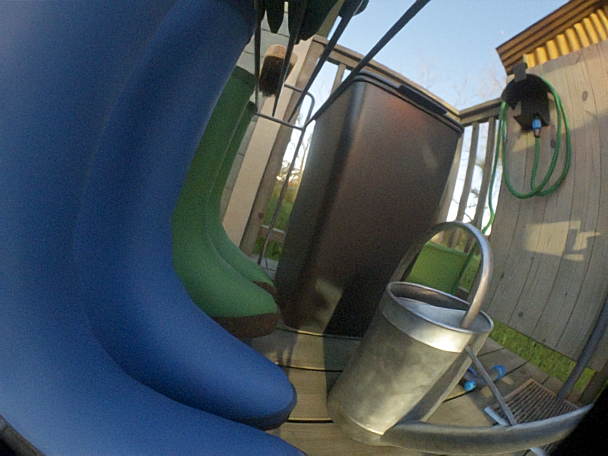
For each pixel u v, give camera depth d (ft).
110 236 0.450
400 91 1.497
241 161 2.948
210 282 0.945
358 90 1.517
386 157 1.527
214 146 0.969
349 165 1.508
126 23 0.165
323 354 1.280
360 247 1.543
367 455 0.448
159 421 0.200
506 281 1.605
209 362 0.464
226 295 0.951
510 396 0.561
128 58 0.203
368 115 1.500
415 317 0.661
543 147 1.514
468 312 0.586
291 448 0.281
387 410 0.555
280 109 2.944
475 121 2.962
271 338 1.338
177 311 0.509
